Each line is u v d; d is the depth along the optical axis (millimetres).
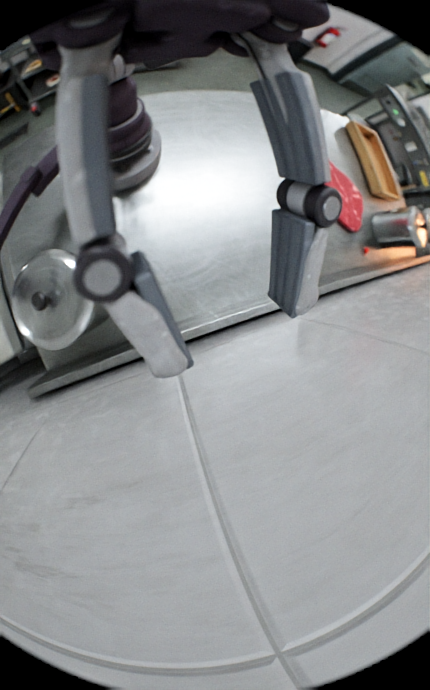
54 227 301
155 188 334
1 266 331
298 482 81
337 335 212
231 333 332
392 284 338
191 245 383
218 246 395
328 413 116
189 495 91
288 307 69
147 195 334
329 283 366
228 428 135
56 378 288
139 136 206
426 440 62
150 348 52
